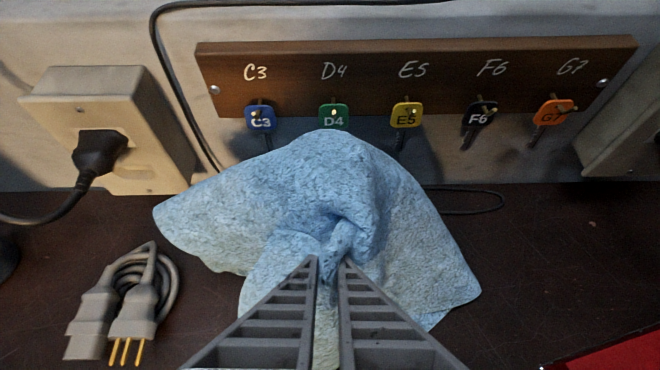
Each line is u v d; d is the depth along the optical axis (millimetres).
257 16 218
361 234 142
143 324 264
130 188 309
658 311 295
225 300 303
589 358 245
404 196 203
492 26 225
